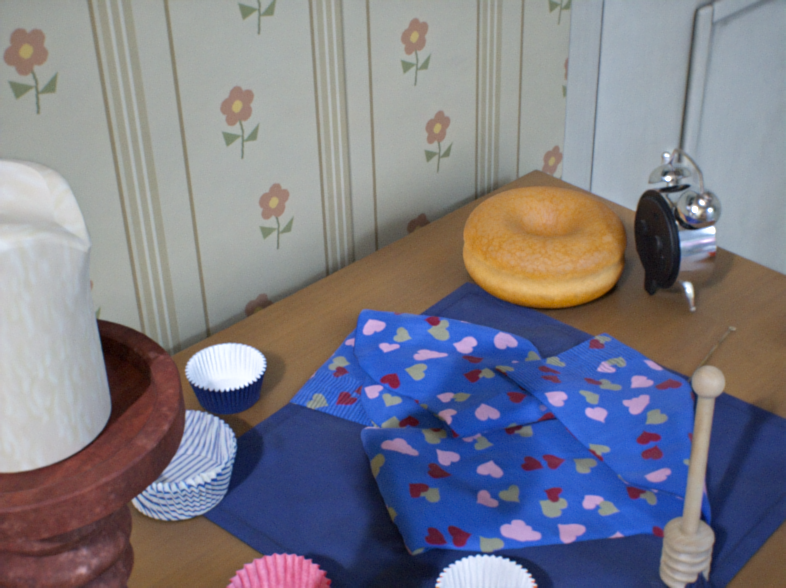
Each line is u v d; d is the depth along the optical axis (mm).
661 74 966
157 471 285
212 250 717
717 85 1028
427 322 695
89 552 305
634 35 921
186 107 665
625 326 710
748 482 600
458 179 844
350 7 717
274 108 707
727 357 683
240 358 677
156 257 691
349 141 759
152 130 655
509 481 600
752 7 1018
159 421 287
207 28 654
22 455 279
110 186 651
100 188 647
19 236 254
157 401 293
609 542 570
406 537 566
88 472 273
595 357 680
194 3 643
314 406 654
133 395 305
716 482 601
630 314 719
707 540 533
